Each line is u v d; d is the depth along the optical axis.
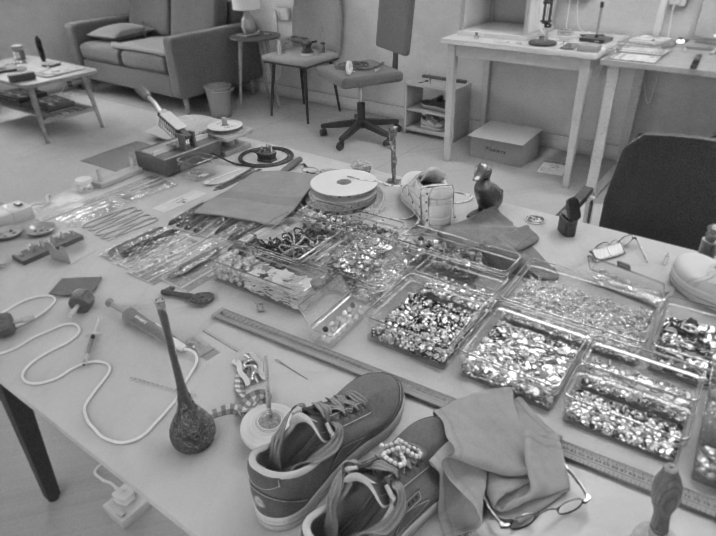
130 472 0.725
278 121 4.477
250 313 1.012
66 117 4.174
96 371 0.889
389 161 3.711
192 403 0.728
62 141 4.139
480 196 1.253
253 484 0.628
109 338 0.958
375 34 4.281
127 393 0.846
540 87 3.734
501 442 0.742
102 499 1.584
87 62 5.090
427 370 0.877
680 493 0.522
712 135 3.010
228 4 4.797
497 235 1.216
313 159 1.645
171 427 0.737
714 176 1.490
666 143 1.518
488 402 0.792
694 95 3.247
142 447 0.759
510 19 3.584
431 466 0.669
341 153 3.851
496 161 3.664
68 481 1.637
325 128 4.113
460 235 1.200
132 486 0.711
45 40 5.151
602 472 0.707
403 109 4.406
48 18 5.118
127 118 4.589
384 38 3.912
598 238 1.220
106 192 1.472
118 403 0.829
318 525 0.603
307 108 4.360
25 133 4.310
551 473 0.690
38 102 4.218
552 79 3.668
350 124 4.053
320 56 4.280
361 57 4.440
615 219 1.636
